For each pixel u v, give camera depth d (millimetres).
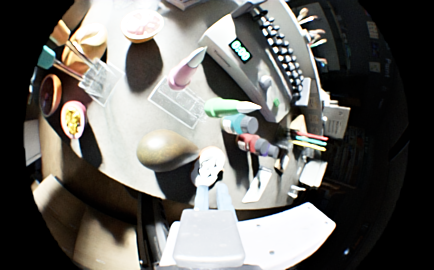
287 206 4141
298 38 206
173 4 118
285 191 634
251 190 346
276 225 56
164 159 123
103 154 122
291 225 51
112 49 95
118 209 755
